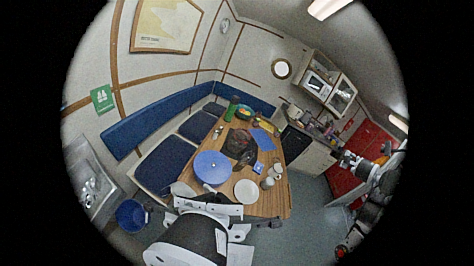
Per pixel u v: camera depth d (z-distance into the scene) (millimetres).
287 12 562
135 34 216
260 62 1386
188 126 1092
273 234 678
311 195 1274
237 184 484
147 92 513
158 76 544
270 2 515
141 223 378
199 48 818
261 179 575
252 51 1321
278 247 528
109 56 165
